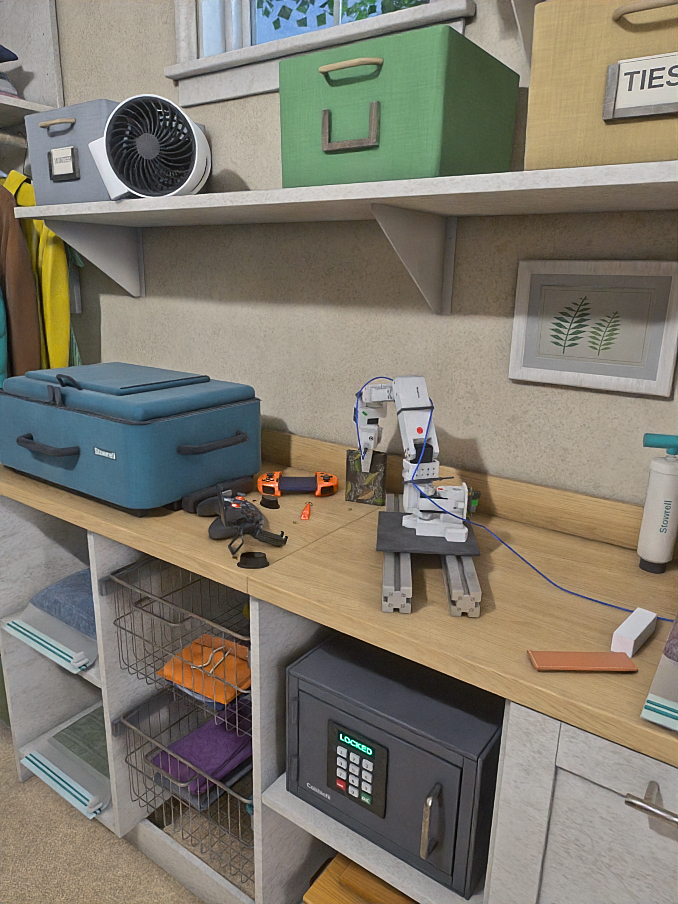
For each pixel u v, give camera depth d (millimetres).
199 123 1431
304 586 948
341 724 1001
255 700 1068
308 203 1018
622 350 1052
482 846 937
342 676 1033
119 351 1846
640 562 1037
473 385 1232
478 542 1122
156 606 1424
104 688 1355
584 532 1149
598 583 980
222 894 1360
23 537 1602
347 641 1133
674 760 653
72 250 1685
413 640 817
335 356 1406
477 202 948
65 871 1475
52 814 1628
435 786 905
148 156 1173
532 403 1172
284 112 1011
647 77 716
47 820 1610
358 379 1384
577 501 1145
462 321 1217
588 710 697
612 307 1046
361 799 998
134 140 1166
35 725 1727
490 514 1250
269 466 1533
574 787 741
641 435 1075
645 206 945
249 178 1439
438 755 903
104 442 1171
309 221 1363
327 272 1371
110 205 1264
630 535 1104
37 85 1771
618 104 737
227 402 1319
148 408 1159
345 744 997
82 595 1526
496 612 888
